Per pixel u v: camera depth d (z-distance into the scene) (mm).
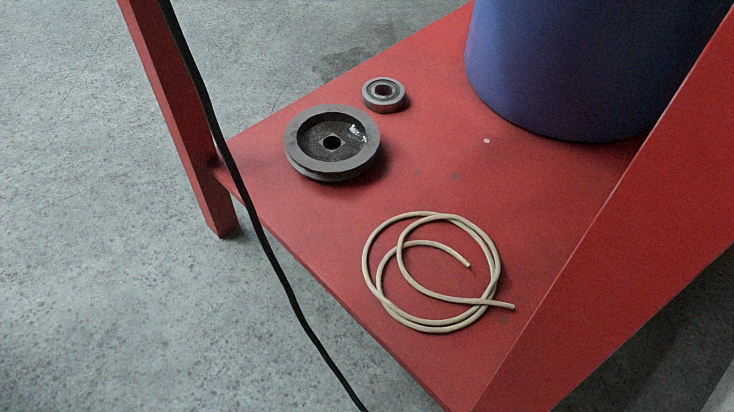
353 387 628
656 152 151
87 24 1073
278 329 671
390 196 613
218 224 730
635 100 612
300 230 580
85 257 731
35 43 1030
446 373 485
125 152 856
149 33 481
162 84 525
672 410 619
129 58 1008
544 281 547
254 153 651
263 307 690
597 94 603
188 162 628
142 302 691
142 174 827
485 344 503
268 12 1114
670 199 156
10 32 1051
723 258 753
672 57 569
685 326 686
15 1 1119
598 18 533
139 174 827
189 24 1081
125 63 998
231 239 755
